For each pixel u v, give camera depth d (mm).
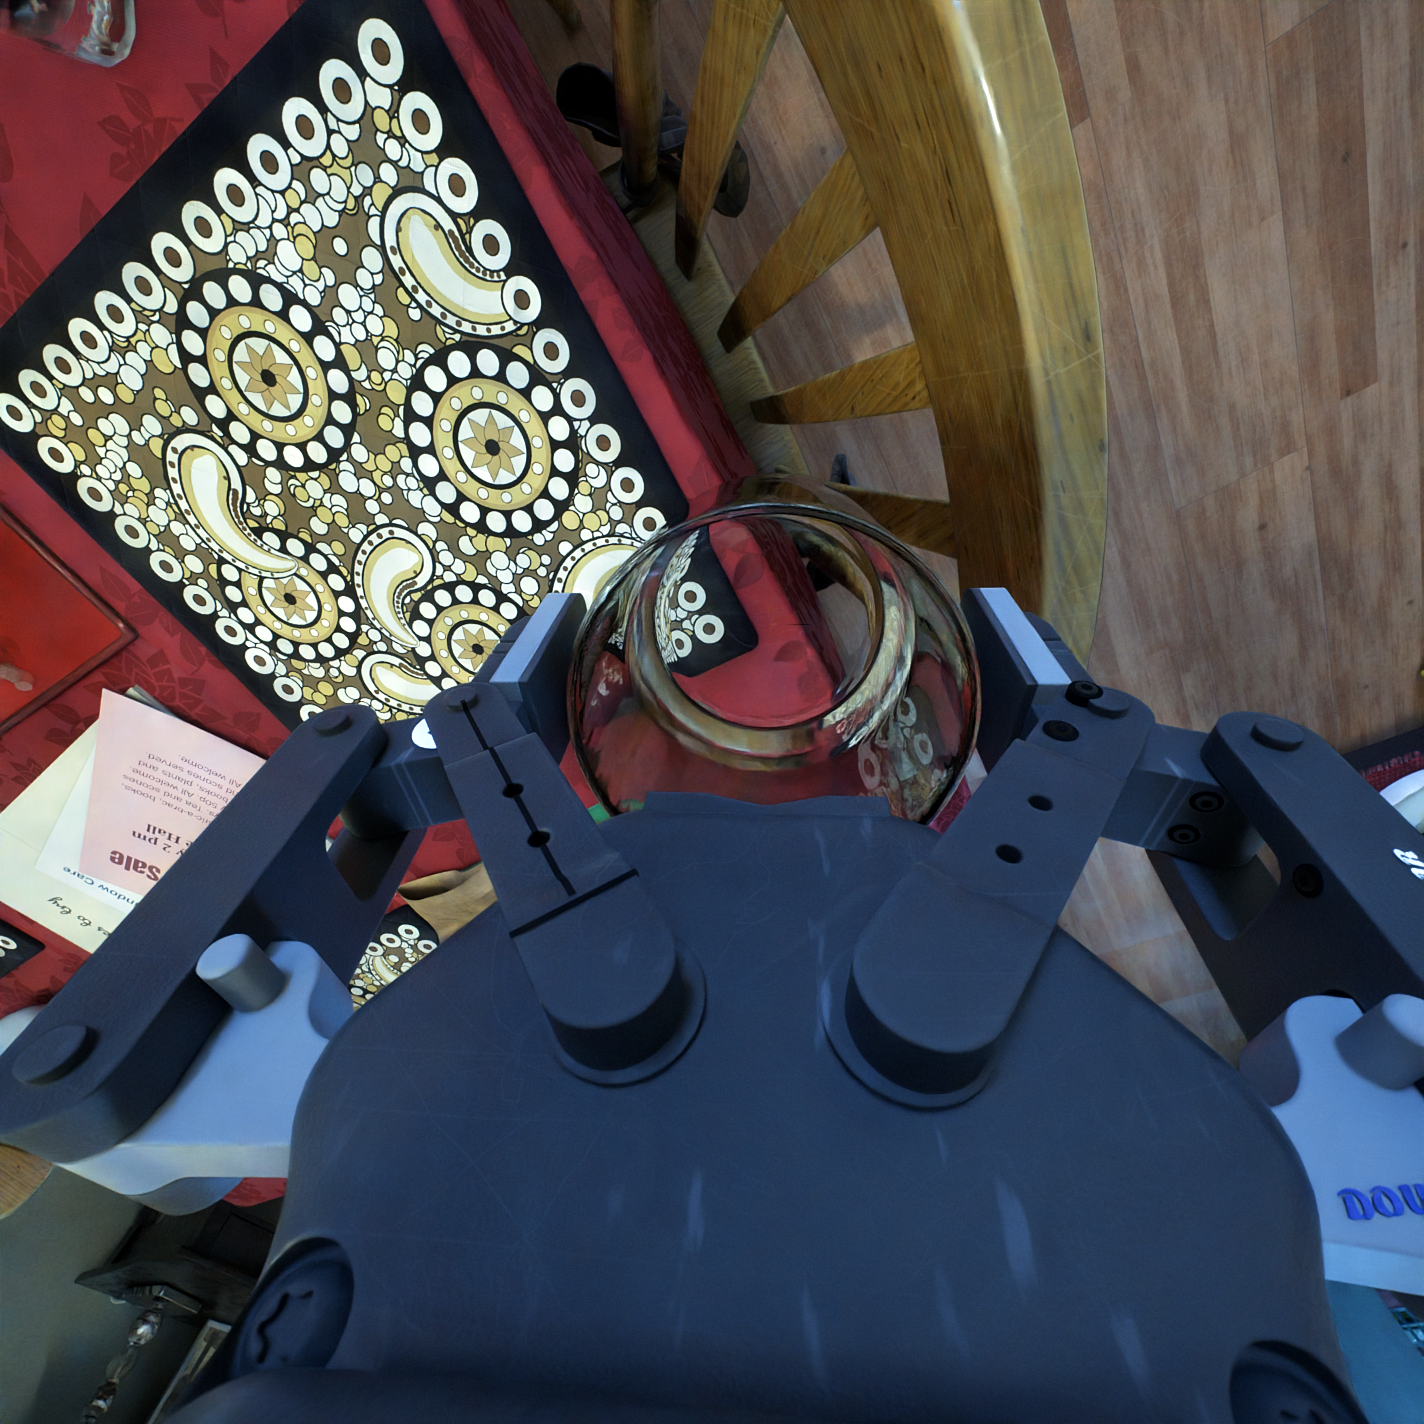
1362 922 57
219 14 237
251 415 308
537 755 75
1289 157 778
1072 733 79
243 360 295
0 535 347
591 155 809
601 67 765
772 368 926
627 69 340
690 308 530
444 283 275
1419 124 757
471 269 272
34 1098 50
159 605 369
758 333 904
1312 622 1091
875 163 223
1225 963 75
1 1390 1211
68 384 304
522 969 58
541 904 54
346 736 88
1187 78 746
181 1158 56
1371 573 1042
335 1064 52
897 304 877
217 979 59
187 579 356
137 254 274
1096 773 67
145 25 239
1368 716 1182
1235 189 796
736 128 295
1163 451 960
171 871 69
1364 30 718
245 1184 800
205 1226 1269
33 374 303
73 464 324
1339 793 69
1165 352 892
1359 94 746
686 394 366
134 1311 1406
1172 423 939
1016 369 210
